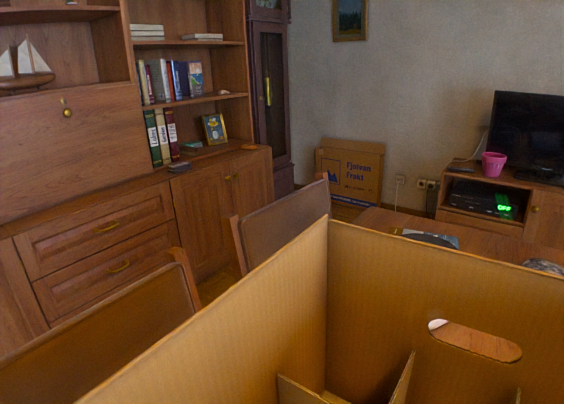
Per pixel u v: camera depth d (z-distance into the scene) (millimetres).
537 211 1739
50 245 1206
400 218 1013
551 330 268
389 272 346
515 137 1855
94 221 1345
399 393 324
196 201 1767
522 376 297
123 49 1451
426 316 338
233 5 1972
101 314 484
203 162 1865
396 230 926
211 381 251
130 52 1459
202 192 1788
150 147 1691
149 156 1659
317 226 352
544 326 270
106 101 1402
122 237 1458
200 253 1867
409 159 2591
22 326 1162
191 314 628
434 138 2424
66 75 1541
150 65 1716
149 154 1656
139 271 1564
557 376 275
